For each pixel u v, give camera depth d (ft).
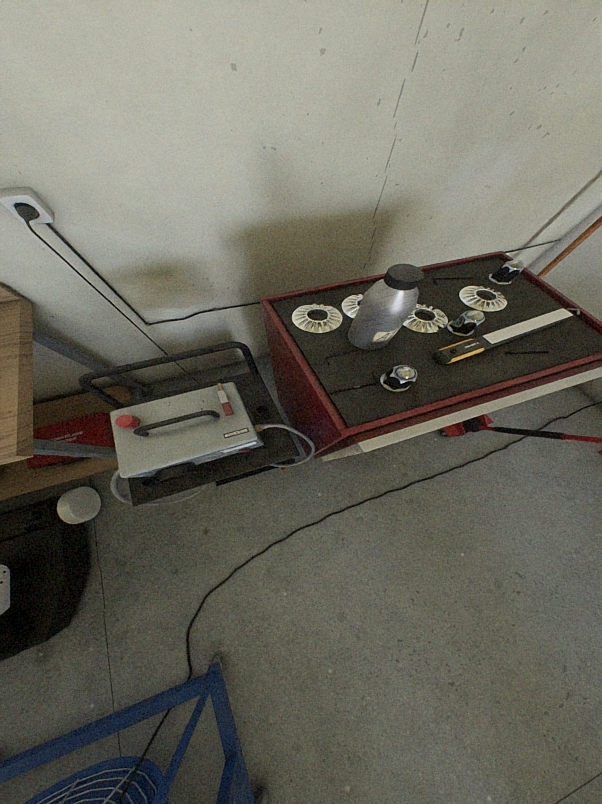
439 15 1.655
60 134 1.653
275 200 2.462
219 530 3.951
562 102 2.396
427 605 3.574
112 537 3.869
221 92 1.689
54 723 2.963
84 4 1.270
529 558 3.879
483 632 3.451
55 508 3.525
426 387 1.542
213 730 2.969
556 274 4.915
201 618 3.445
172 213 2.298
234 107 1.774
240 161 2.081
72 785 2.414
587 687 3.221
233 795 2.313
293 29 1.534
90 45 1.382
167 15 1.366
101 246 2.385
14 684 3.105
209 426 1.619
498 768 2.888
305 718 3.033
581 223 4.321
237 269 3.112
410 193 2.831
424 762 2.895
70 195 1.962
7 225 2.022
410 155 2.441
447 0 1.605
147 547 3.819
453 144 2.463
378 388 1.530
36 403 4.624
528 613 3.561
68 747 2.588
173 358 1.885
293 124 1.958
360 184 2.564
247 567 3.732
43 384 4.145
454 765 2.890
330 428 1.523
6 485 3.694
